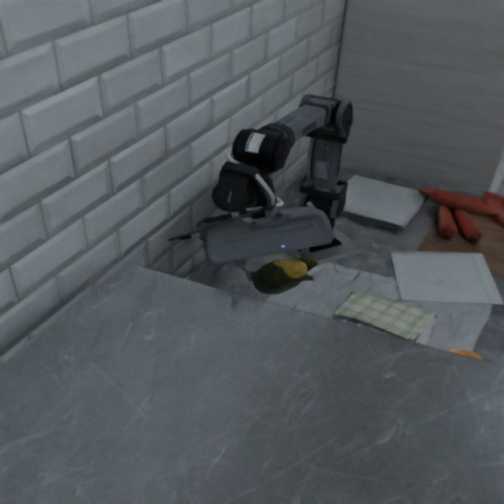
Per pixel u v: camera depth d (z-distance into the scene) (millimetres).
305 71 1597
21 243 891
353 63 1758
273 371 856
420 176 1889
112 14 892
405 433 778
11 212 852
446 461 746
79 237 1006
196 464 734
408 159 1871
